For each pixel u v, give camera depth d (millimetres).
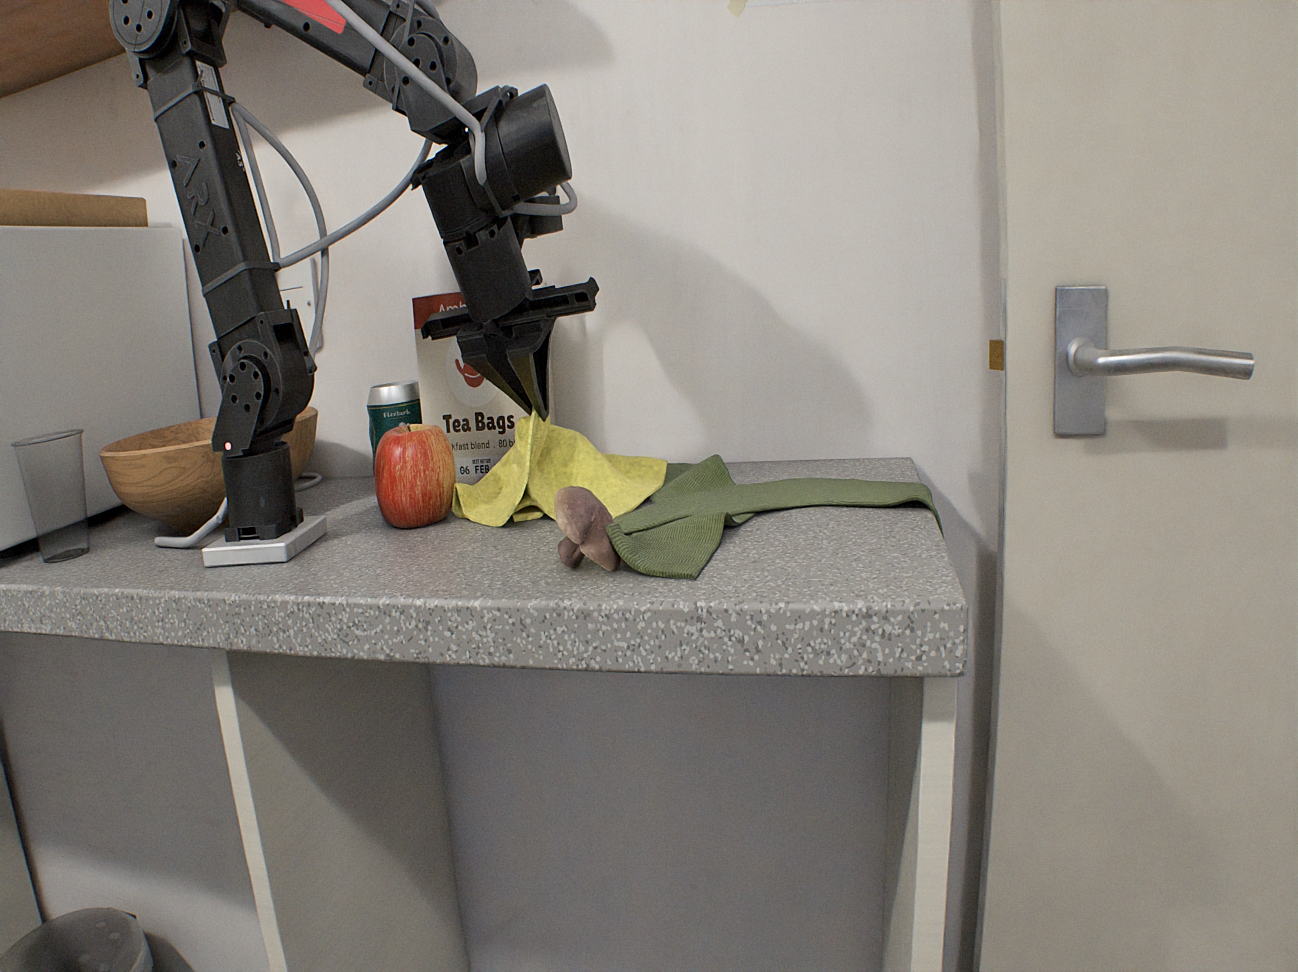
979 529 807
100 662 1152
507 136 584
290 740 708
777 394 833
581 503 555
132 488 718
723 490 711
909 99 749
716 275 826
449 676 989
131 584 622
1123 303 595
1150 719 645
